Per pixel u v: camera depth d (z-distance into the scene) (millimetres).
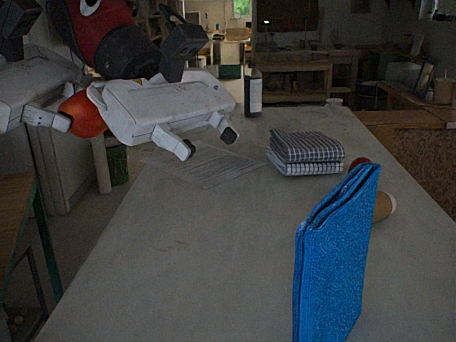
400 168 991
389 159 1048
